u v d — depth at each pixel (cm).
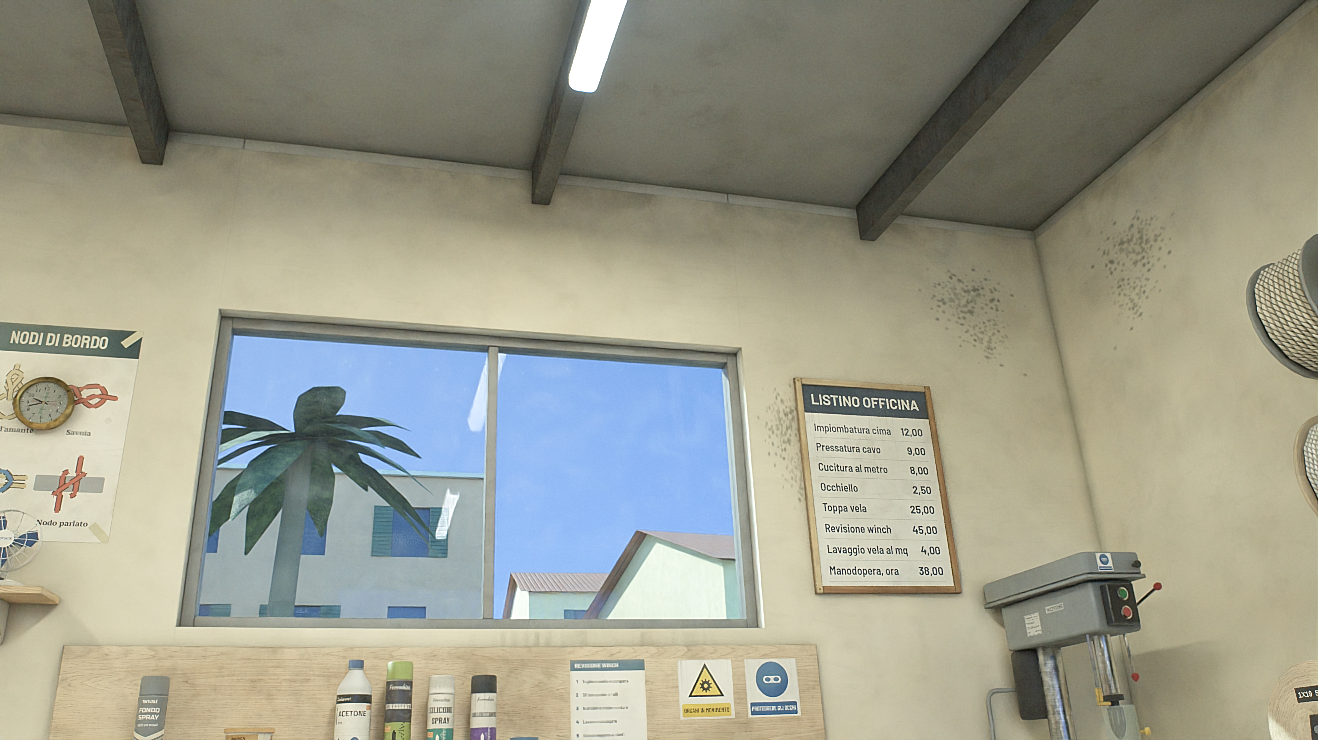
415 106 293.4
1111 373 329.3
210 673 240.8
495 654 261.1
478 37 267.2
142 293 275.0
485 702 246.0
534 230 317.0
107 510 250.7
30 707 229.2
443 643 260.8
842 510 306.7
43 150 283.1
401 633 258.9
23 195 276.4
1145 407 313.1
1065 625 272.3
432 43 268.6
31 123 286.5
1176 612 294.3
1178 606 293.8
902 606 300.6
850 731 281.1
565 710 260.3
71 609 239.7
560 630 270.4
